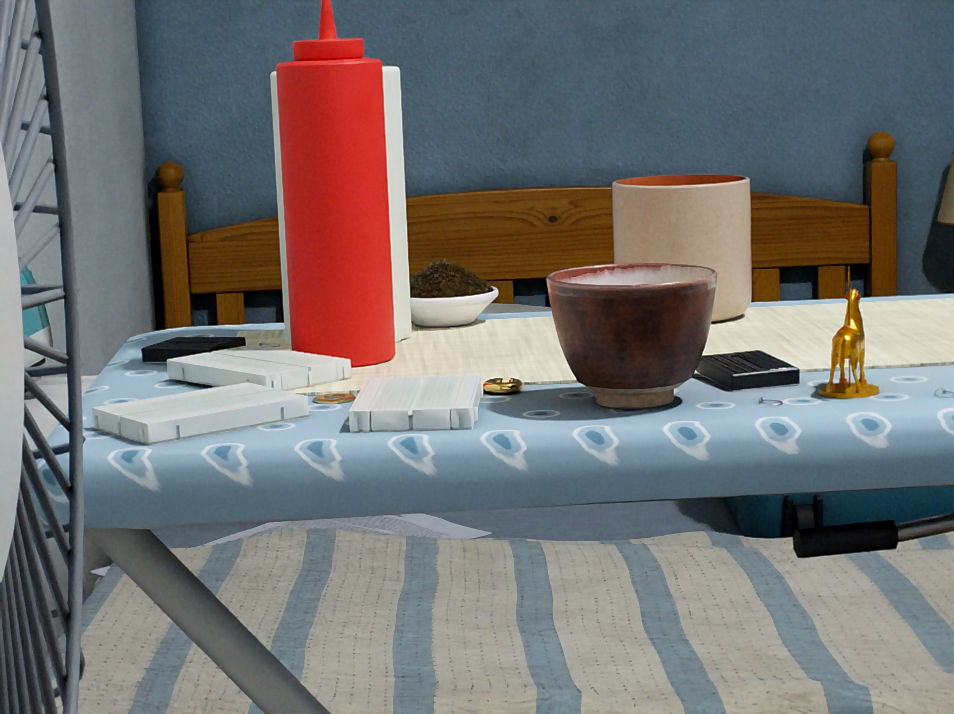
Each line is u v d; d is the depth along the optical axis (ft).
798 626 5.393
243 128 10.817
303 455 2.738
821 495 7.298
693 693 4.876
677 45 10.860
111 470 2.724
